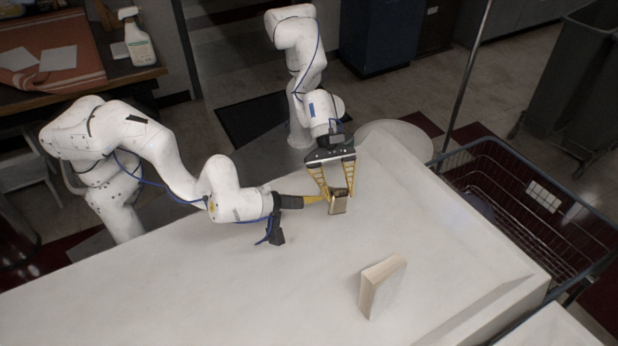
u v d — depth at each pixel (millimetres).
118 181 1160
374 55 3193
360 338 1017
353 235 1241
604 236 2243
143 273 1153
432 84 3324
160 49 2819
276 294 1104
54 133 845
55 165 2678
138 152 880
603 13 2464
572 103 2489
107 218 1177
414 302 1084
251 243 1223
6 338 1024
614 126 2298
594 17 2483
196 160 2702
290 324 1044
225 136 2876
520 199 2438
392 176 1416
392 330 1031
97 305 1085
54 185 2550
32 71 1780
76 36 2010
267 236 956
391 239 1229
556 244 2208
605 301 1972
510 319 1053
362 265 1166
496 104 3122
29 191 2515
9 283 2065
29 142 2298
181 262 1177
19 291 1116
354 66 3369
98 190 1126
